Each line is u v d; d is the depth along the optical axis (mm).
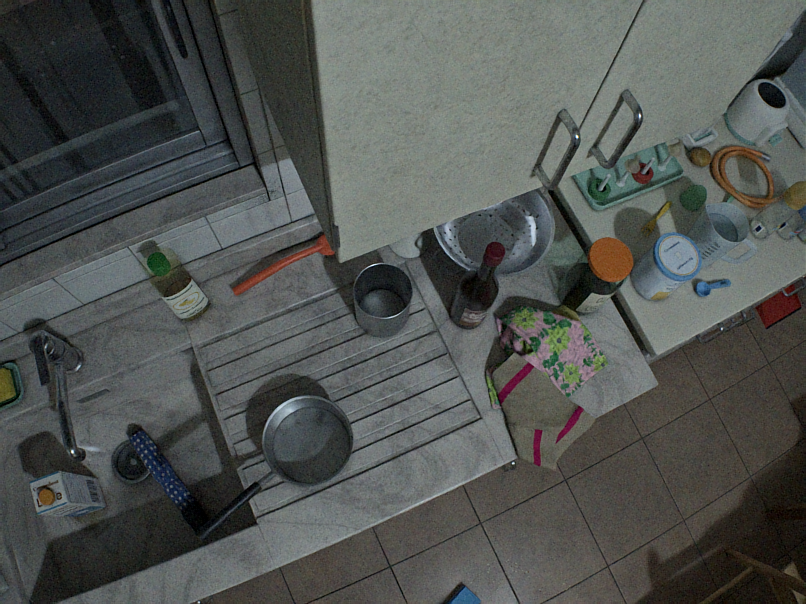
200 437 1272
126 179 1001
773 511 1901
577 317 1202
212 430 1279
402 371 1166
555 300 1232
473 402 1151
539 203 1213
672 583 1856
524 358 1125
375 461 1102
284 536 1038
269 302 1191
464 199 651
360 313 1094
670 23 489
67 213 960
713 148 1382
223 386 1132
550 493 1945
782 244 1300
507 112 520
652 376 1187
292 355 1162
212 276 1195
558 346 1141
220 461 1257
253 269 1214
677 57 552
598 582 1849
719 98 694
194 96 905
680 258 1120
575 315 1203
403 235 668
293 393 1132
